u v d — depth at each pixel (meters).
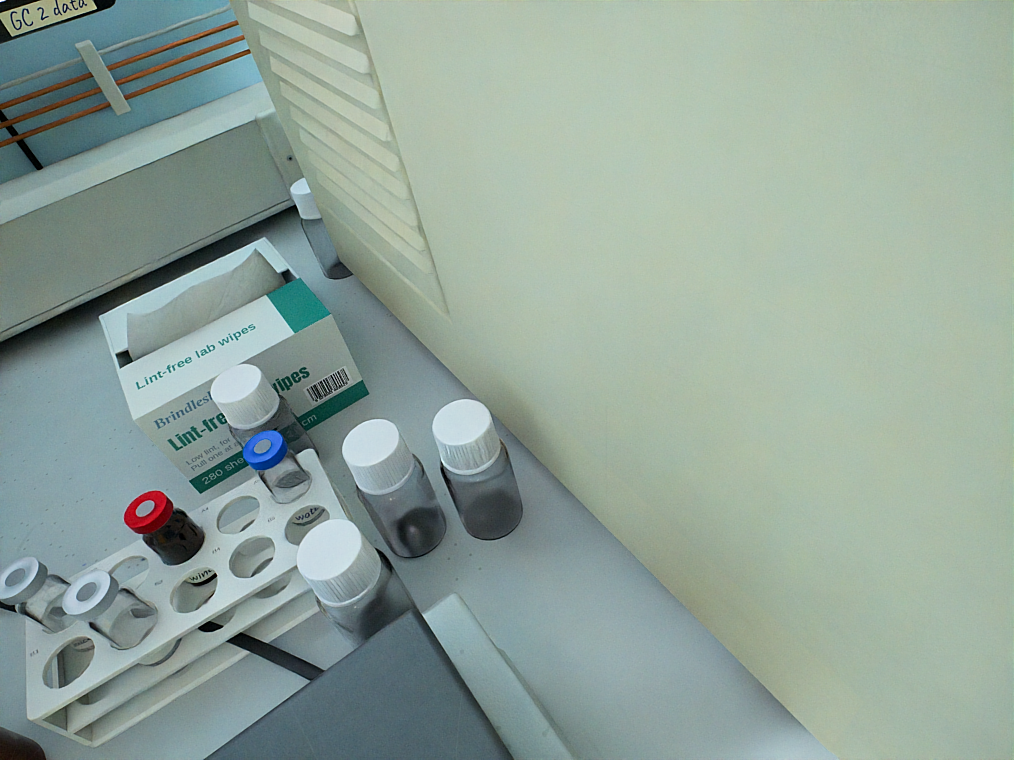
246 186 0.585
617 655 0.298
